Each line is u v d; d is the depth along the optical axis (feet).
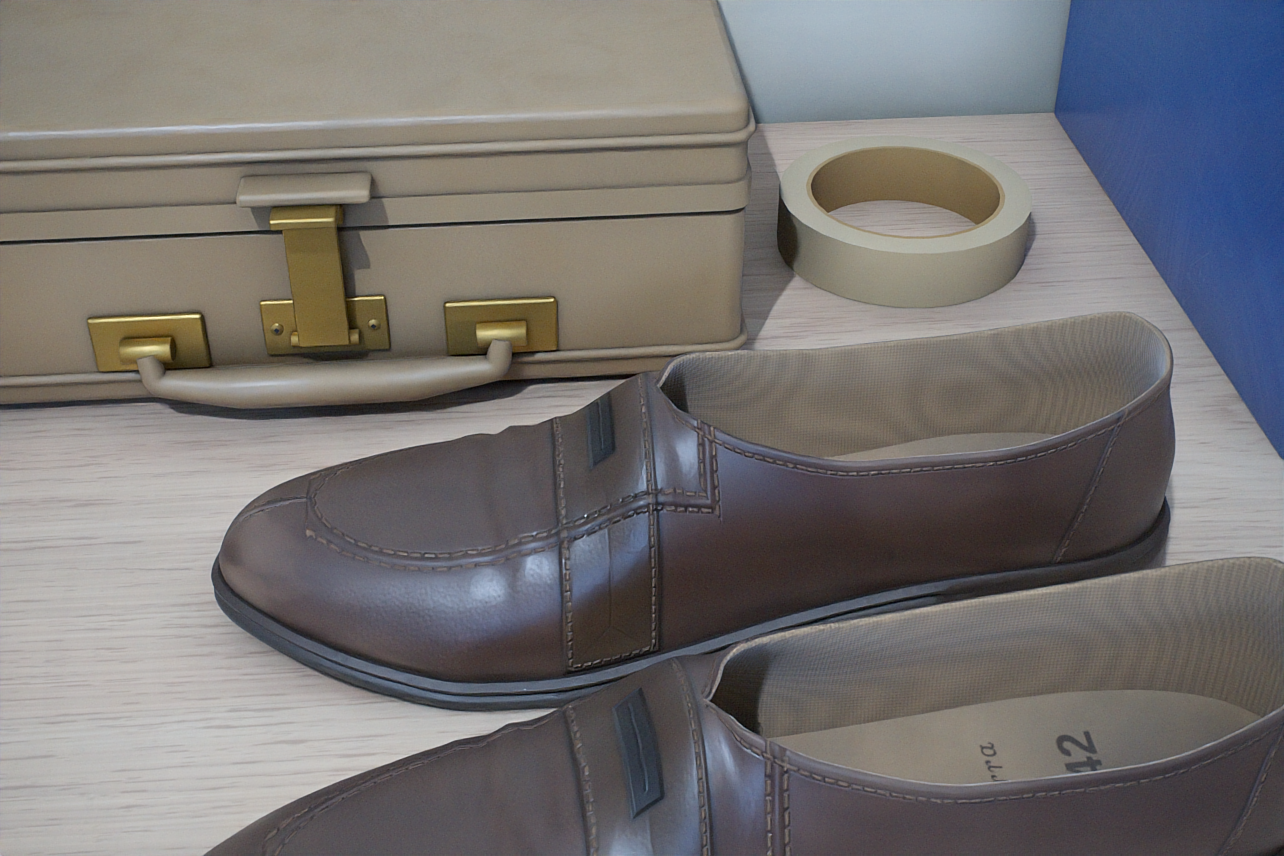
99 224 1.835
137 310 1.907
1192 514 1.821
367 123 1.802
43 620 1.687
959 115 2.701
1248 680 1.419
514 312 1.938
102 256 1.864
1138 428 1.561
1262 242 1.916
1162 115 2.194
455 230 1.882
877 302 2.173
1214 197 2.042
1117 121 2.359
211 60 1.922
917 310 2.166
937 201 2.392
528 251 1.905
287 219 1.772
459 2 2.067
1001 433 1.766
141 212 1.831
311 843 1.289
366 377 1.918
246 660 1.639
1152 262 2.256
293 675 1.622
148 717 1.576
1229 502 1.838
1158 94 2.204
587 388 2.022
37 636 1.668
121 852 1.445
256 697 1.597
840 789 1.213
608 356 1.984
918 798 1.213
